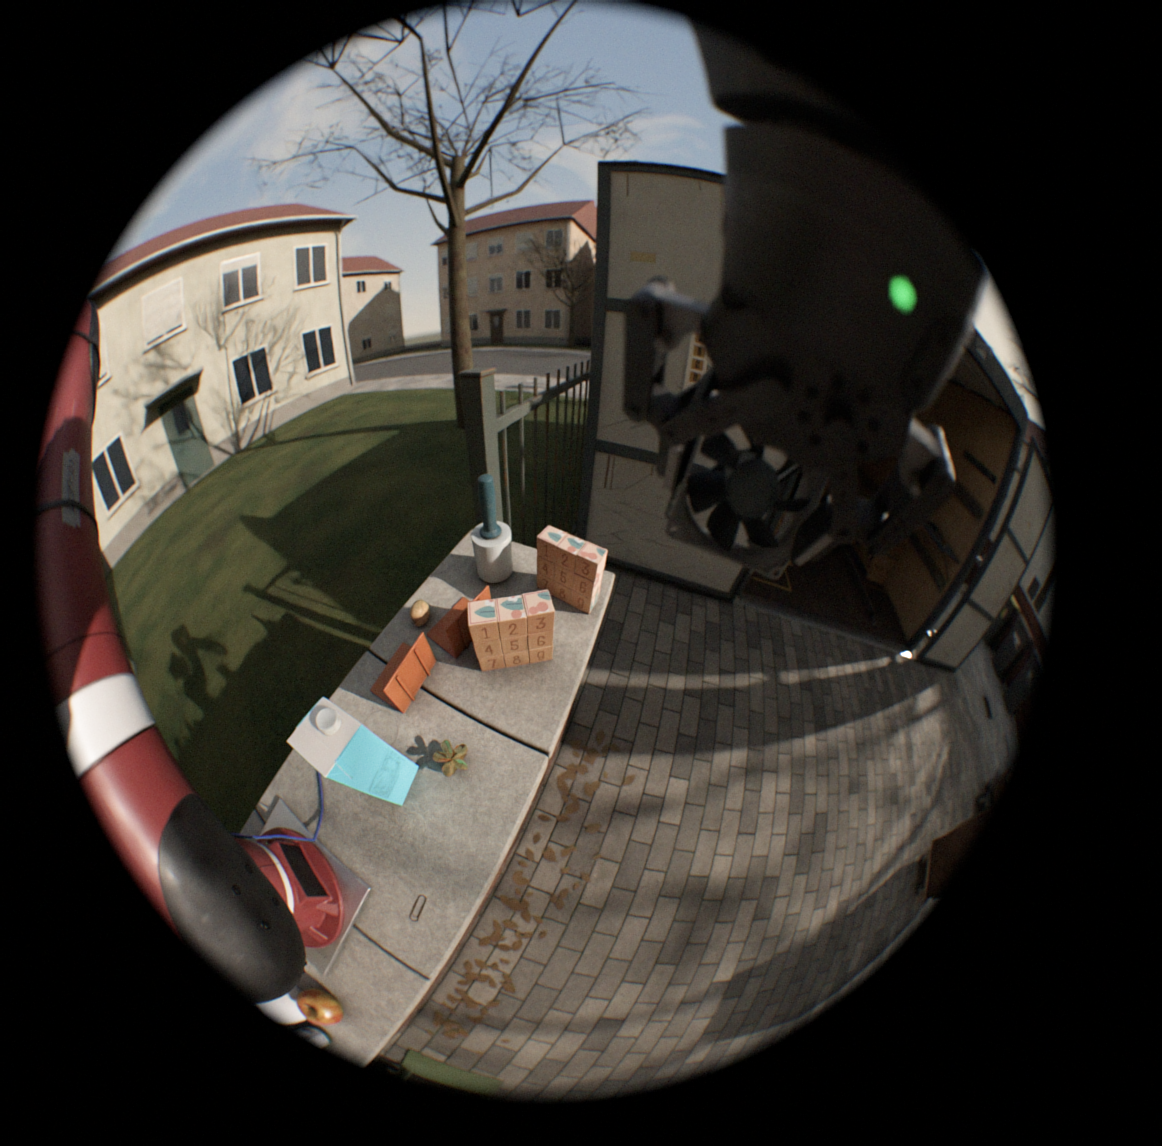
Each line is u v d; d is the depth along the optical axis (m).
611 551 1.852
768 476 0.122
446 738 0.418
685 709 1.201
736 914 0.429
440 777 0.368
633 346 0.093
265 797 0.251
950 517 0.740
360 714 0.425
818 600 1.637
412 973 0.107
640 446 1.404
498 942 0.469
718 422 0.092
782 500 0.124
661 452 0.141
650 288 0.076
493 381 0.631
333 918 0.134
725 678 1.298
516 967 0.384
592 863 0.732
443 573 0.700
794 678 1.225
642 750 1.076
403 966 0.114
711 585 1.668
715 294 0.840
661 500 1.519
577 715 1.214
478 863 0.273
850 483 0.064
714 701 1.212
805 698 1.119
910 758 0.518
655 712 1.205
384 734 0.407
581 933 0.505
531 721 0.450
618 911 0.566
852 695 1.034
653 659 1.418
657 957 0.372
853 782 0.657
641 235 0.805
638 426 1.350
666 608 1.664
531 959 0.417
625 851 0.758
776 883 0.469
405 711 0.443
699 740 1.078
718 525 0.154
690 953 0.349
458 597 0.646
